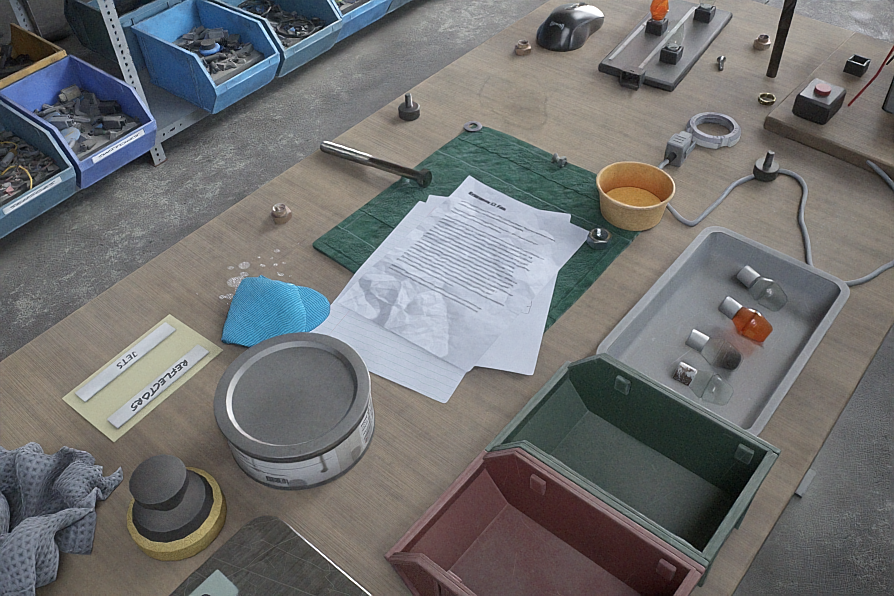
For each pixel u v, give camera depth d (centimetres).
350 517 58.4
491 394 65.7
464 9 301.6
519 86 98.2
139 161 242.0
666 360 66.8
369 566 55.7
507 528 56.4
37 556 51.9
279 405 60.2
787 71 98.5
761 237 77.4
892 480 155.5
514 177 84.8
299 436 58.1
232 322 70.3
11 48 237.4
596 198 81.8
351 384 61.3
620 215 77.1
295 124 251.9
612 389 59.5
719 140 87.1
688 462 58.5
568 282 73.7
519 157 87.2
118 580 55.5
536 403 59.5
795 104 87.7
